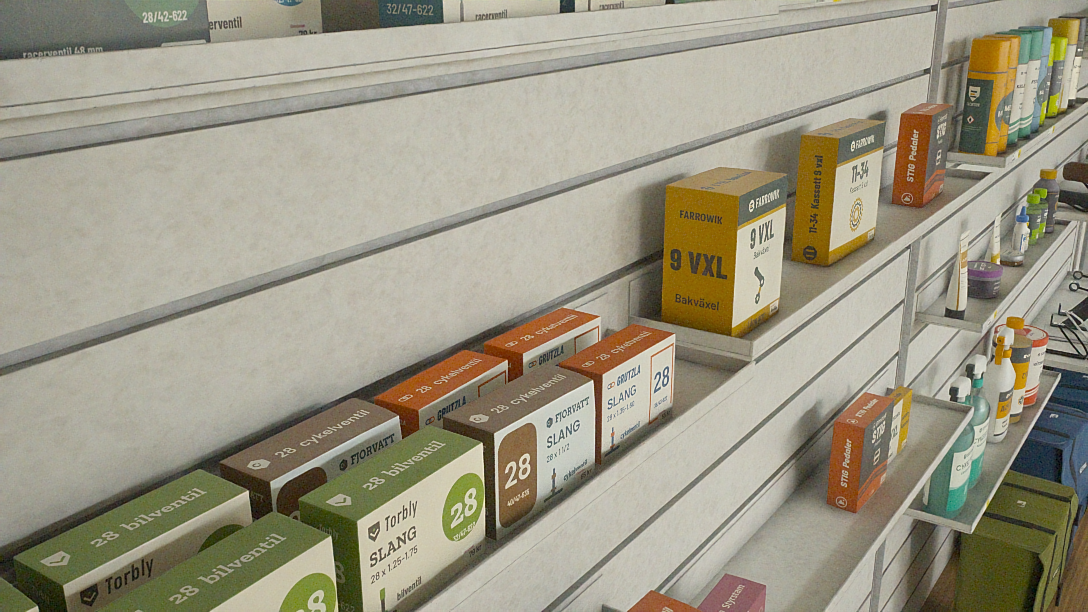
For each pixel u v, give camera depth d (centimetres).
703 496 123.8
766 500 142.1
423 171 71.7
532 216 83.7
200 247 57.5
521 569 92.2
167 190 55.1
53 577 47.7
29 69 32.7
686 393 85.8
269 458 58.9
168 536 51.5
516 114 79.4
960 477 199.2
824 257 120.0
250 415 62.7
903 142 146.5
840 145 115.9
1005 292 207.6
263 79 40.3
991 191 228.8
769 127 120.3
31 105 33.0
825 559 134.5
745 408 130.0
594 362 73.6
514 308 83.9
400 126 69.0
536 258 85.2
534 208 83.7
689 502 120.7
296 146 61.9
